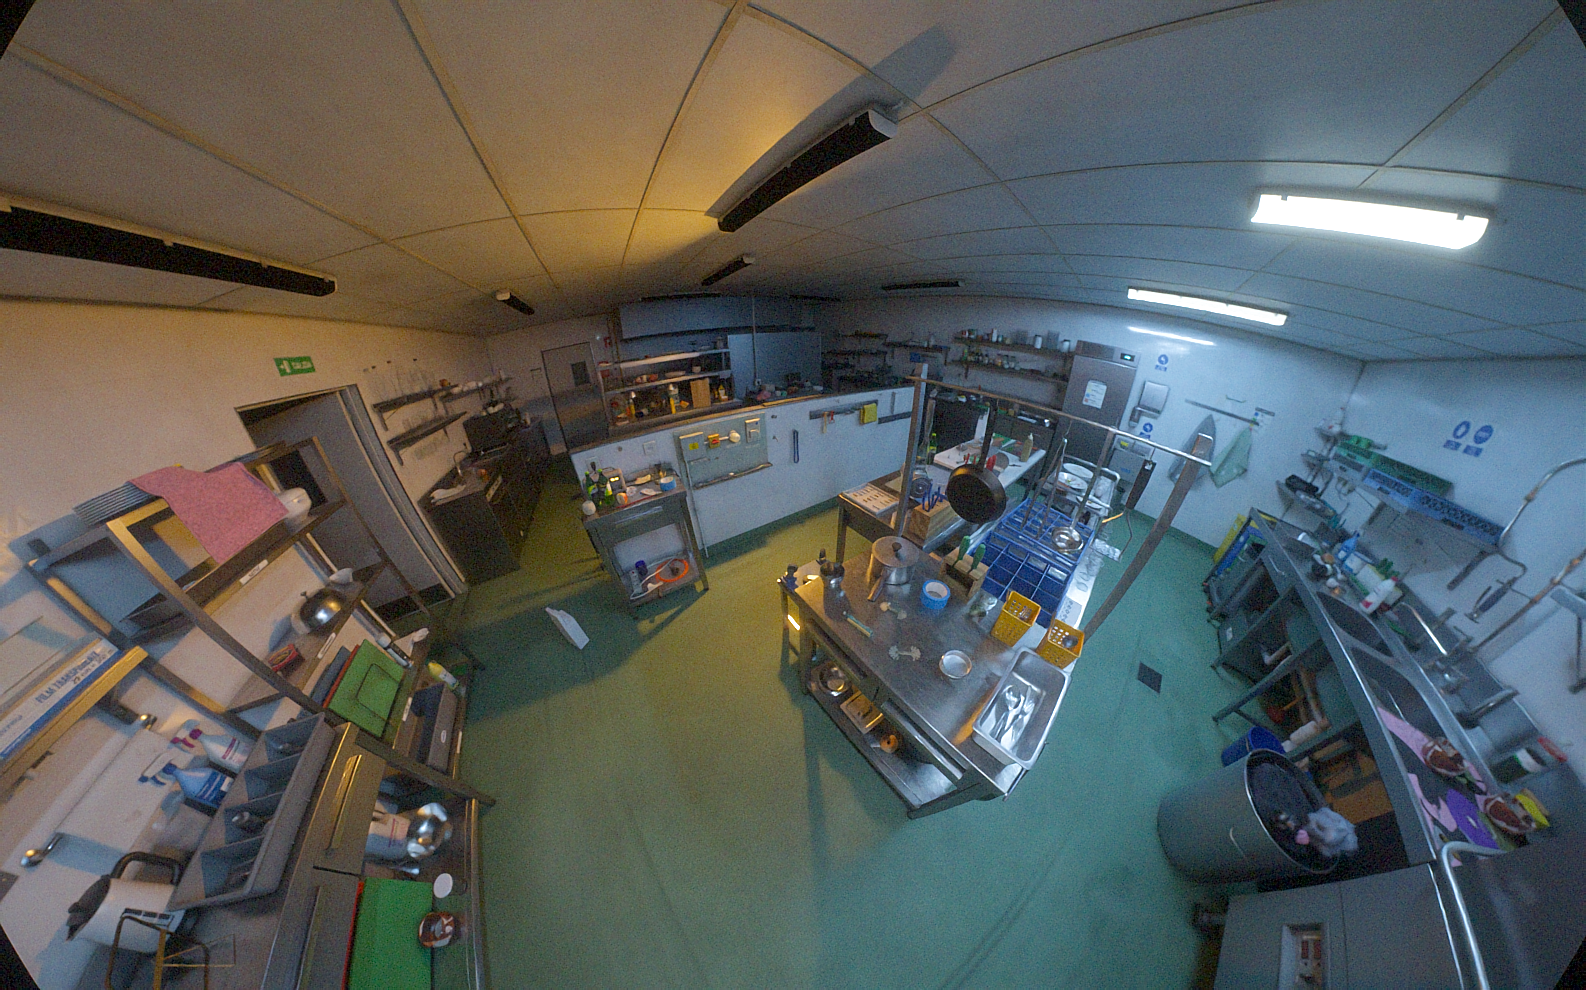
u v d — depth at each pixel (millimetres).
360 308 836
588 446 1733
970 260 2077
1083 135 418
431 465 1858
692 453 2094
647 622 1943
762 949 490
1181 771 667
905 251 2098
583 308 3588
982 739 536
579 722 1255
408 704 699
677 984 355
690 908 600
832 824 923
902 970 399
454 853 455
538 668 1501
